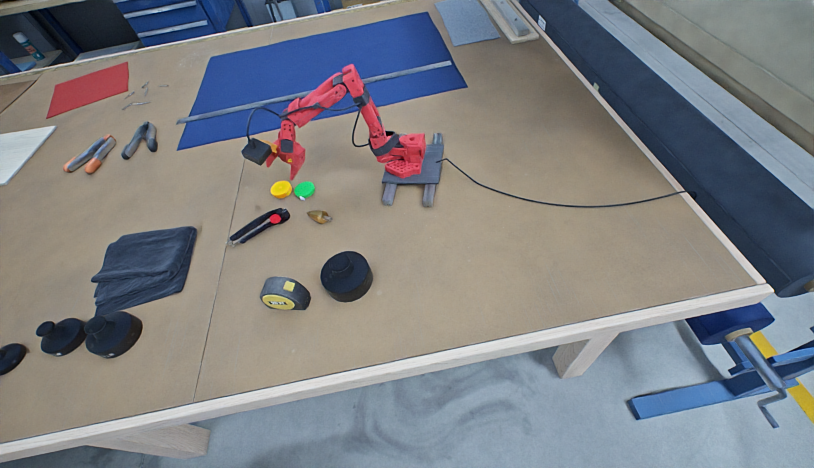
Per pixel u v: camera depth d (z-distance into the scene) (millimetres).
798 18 619
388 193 827
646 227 712
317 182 903
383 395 1319
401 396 1310
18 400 640
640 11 905
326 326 660
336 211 834
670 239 690
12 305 773
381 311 666
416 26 1381
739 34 682
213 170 980
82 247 856
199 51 1470
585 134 899
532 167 850
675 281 637
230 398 601
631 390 1238
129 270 766
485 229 754
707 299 612
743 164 803
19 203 988
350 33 1409
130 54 1530
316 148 988
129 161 1051
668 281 638
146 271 758
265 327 673
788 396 1175
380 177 888
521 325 620
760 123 1956
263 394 599
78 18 2899
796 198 737
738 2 697
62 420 609
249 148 714
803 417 1137
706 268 645
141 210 913
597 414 1205
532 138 912
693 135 888
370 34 1385
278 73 1276
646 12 886
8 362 673
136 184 981
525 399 1258
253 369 626
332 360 620
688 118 917
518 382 1294
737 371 882
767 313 869
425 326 638
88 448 1322
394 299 678
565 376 1253
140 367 652
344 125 1039
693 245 676
